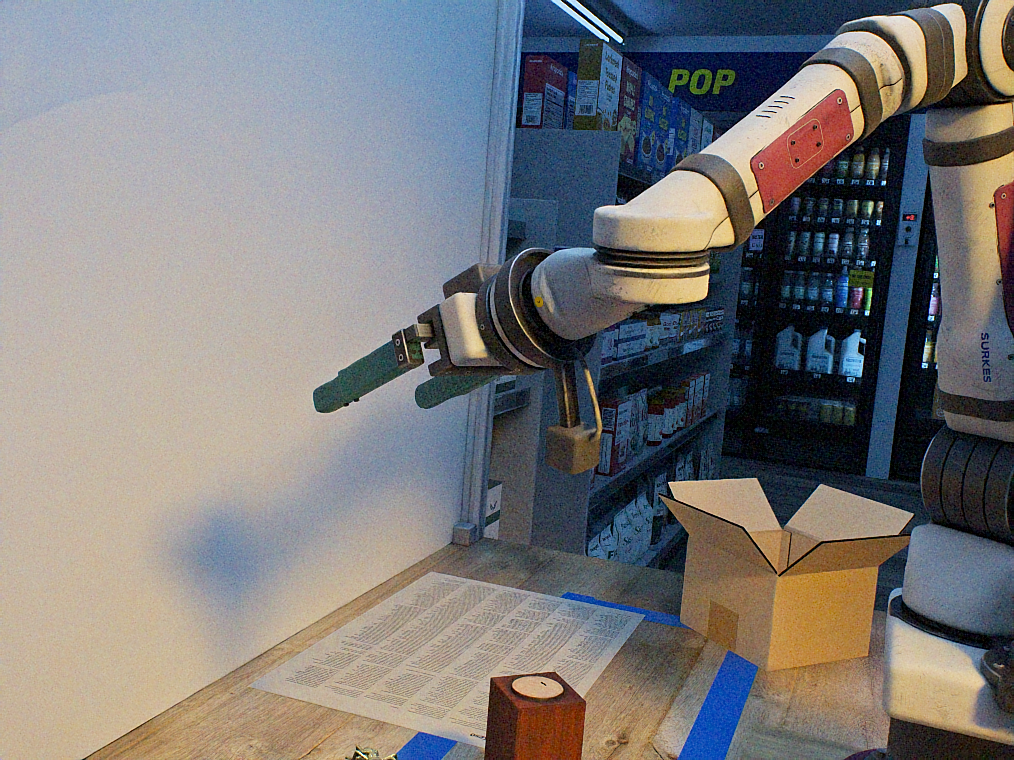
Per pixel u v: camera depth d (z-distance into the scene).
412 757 0.894
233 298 0.968
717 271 4.506
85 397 0.806
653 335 3.368
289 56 1.007
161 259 0.869
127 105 0.812
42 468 0.774
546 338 0.573
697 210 0.520
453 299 0.587
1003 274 0.669
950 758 0.725
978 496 0.710
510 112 1.479
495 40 1.474
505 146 1.482
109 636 0.865
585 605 1.310
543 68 2.882
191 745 0.888
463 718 0.973
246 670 1.045
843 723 1.030
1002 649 0.681
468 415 1.543
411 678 1.053
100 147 0.791
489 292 0.586
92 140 0.782
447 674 1.069
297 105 1.029
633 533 3.277
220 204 0.933
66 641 0.819
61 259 0.767
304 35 1.027
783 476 5.762
